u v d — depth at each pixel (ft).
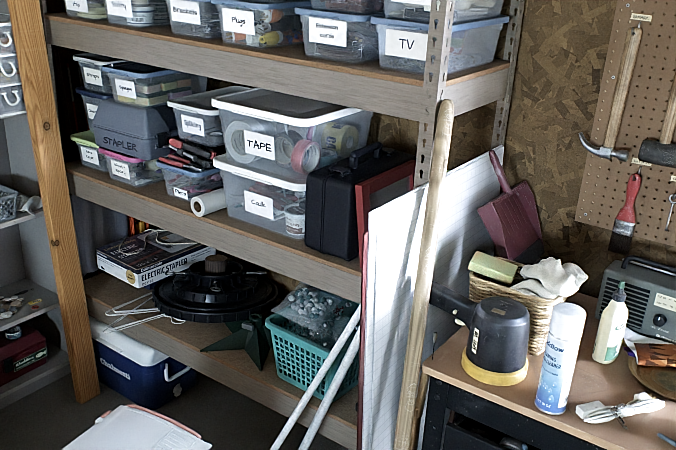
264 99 6.840
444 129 5.206
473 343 5.139
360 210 6.053
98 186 8.049
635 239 6.283
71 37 7.522
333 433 6.993
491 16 5.890
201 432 8.595
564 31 6.102
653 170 5.944
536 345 5.416
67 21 7.482
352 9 5.716
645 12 5.620
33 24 7.448
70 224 8.302
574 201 6.504
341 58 5.913
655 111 5.796
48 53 7.839
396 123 7.363
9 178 9.048
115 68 7.440
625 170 6.077
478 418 5.233
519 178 6.750
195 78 8.209
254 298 8.424
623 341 5.751
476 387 5.073
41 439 8.339
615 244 6.153
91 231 9.024
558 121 6.367
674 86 5.500
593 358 5.473
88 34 7.343
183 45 6.589
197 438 5.660
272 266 6.785
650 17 5.609
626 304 5.832
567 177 6.474
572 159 6.397
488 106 6.714
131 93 7.427
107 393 9.208
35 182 8.780
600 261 6.531
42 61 7.613
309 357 6.964
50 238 8.196
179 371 9.051
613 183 6.170
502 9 6.358
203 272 8.879
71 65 9.449
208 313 7.960
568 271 5.447
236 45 6.380
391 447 5.938
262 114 6.336
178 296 8.341
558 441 4.890
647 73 5.745
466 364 5.213
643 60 5.734
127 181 7.975
